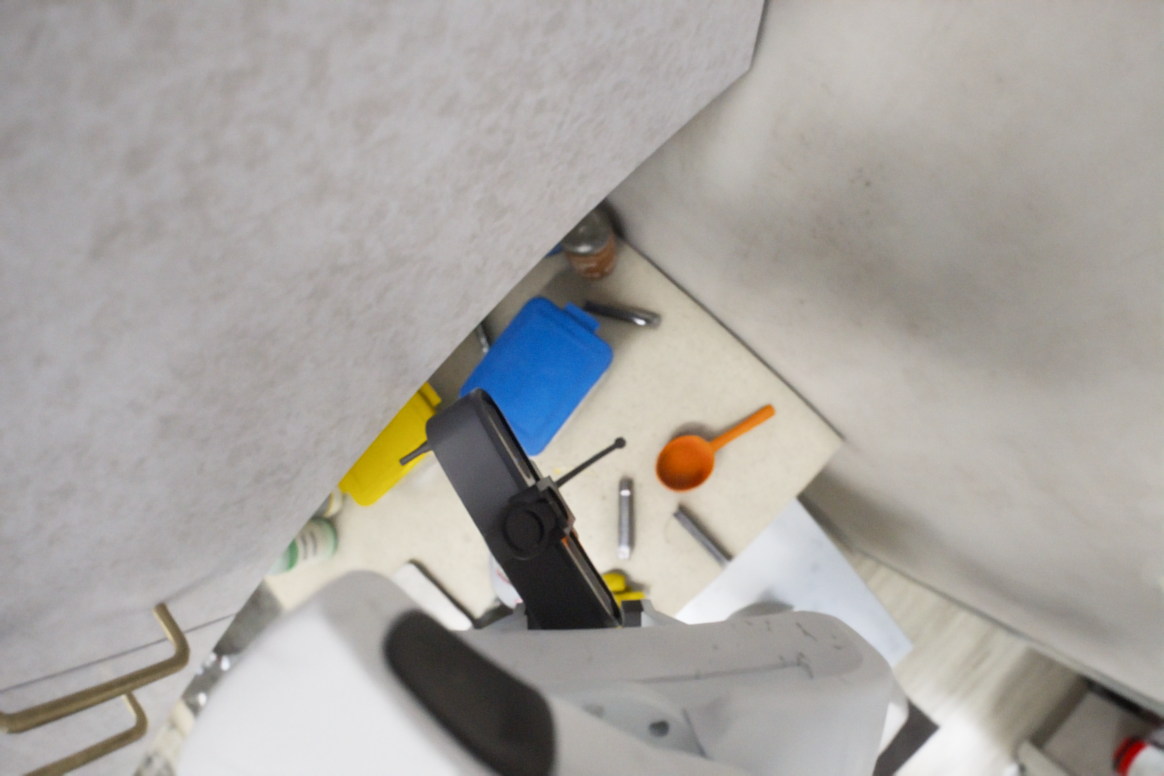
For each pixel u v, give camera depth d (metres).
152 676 0.127
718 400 0.703
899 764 1.365
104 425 0.088
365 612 0.059
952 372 0.326
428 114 0.112
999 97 0.139
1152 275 0.125
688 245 0.569
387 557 0.735
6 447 0.061
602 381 0.725
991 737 1.322
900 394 0.429
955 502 0.502
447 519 0.730
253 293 0.109
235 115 0.071
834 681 0.112
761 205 0.369
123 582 0.126
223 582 0.195
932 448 0.454
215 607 0.203
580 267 0.691
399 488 0.707
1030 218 0.171
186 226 0.079
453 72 0.106
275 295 0.116
